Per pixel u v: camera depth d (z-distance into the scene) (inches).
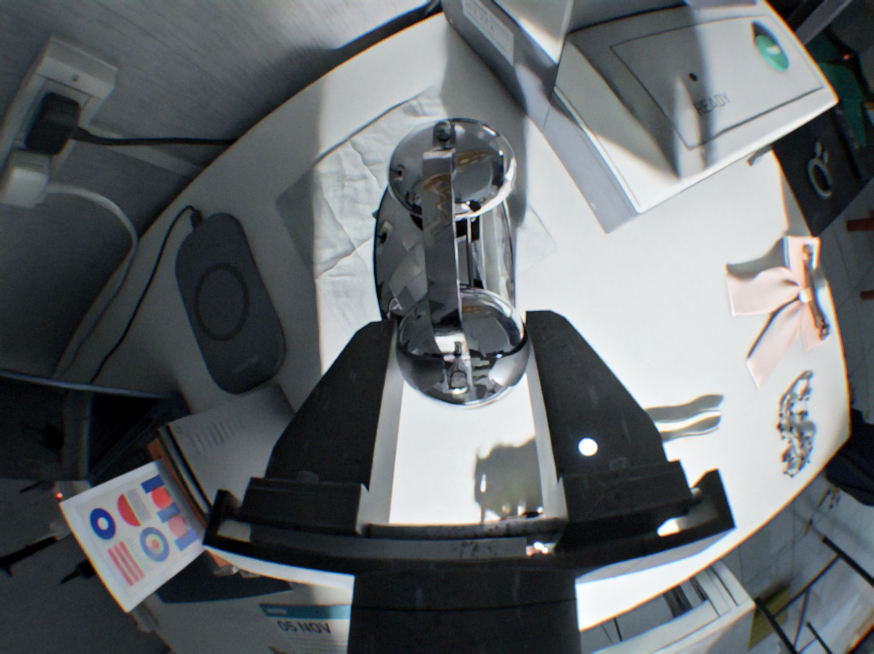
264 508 3.31
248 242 10.95
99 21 3.66
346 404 4.63
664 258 9.15
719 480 3.07
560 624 2.23
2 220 5.48
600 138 6.28
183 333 11.59
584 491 3.16
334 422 4.43
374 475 3.95
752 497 8.87
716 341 9.00
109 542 3.74
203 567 11.61
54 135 4.21
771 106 4.13
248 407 9.06
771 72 4.00
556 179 9.49
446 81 9.75
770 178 8.26
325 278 10.56
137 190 10.85
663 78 4.53
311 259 10.57
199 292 10.90
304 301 10.74
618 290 9.42
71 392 7.12
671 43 4.41
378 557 3.16
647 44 4.50
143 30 5.12
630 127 5.03
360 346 5.40
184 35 6.35
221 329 10.81
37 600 10.86
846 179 13.07
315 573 3.09
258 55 9.03
